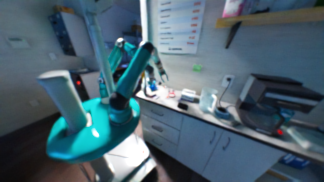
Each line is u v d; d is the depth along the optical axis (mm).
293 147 460
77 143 411
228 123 599
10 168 1022
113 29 2375
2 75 1189
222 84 786
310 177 538
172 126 858
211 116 657
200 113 685
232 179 737
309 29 481
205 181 948
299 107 399
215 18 650
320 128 541
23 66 1312
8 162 1074
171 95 930
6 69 1204
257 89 515
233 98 789
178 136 870
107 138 441
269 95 452
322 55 491
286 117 570
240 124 579
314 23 468
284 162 587
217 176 811
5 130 1295
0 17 1101
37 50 1390
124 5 2347
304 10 363
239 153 617
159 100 841
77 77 1765
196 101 835
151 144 1297
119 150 1024
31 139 1337
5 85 1222
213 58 749
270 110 496
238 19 462
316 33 475
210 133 673
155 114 918
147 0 835
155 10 834
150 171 997
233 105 786
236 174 697
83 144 408
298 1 466
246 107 654
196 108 740
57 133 457
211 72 797
